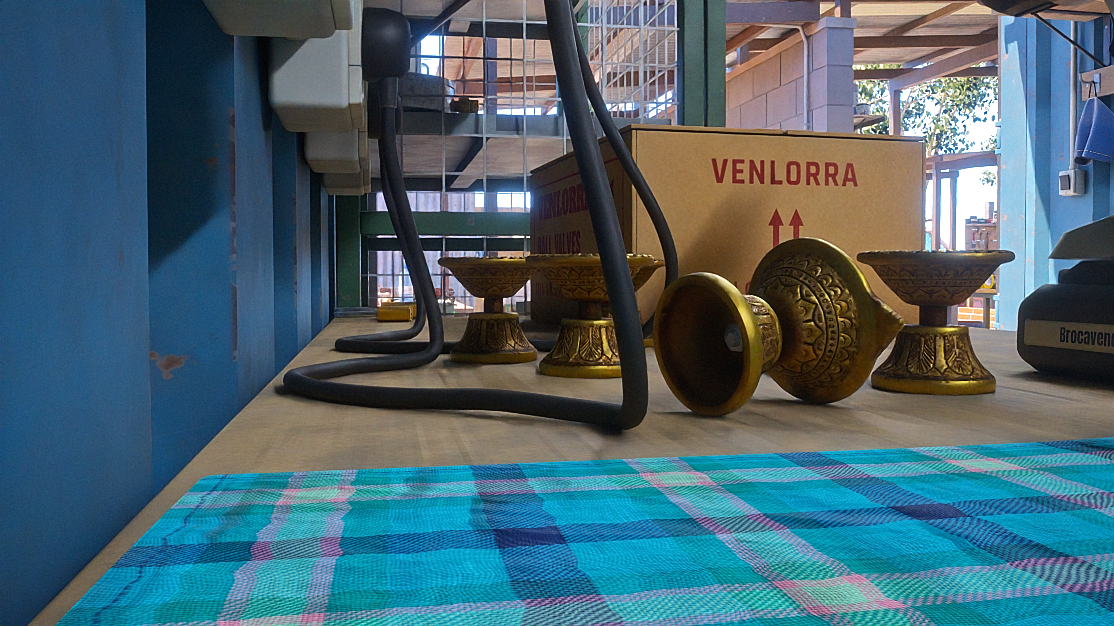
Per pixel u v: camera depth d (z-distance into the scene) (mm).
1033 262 3298
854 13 7241
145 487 227
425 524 188
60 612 141
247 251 409
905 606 140
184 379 358
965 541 172
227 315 373
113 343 201
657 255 713
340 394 366
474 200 8709
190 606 141
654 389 413
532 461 256
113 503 199
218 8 282
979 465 242
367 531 183
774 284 357
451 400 342
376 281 3121
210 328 367
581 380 448
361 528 185
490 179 2052
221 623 134
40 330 157
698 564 162
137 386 221
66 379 170
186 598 145
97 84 190
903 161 764
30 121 153
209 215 365
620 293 273
